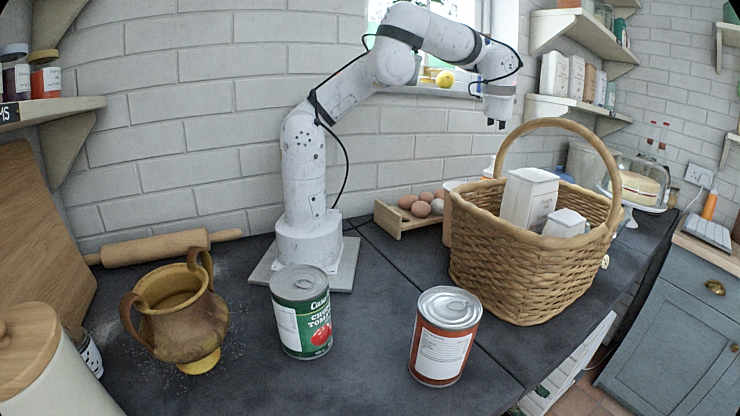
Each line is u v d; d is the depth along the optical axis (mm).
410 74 468
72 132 382
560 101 834
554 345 374
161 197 558
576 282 415
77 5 293
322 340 365
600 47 963
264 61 561
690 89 798
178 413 259
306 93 631
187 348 272
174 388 290
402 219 736
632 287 1173
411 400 311
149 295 304
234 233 625
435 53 486
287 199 512
